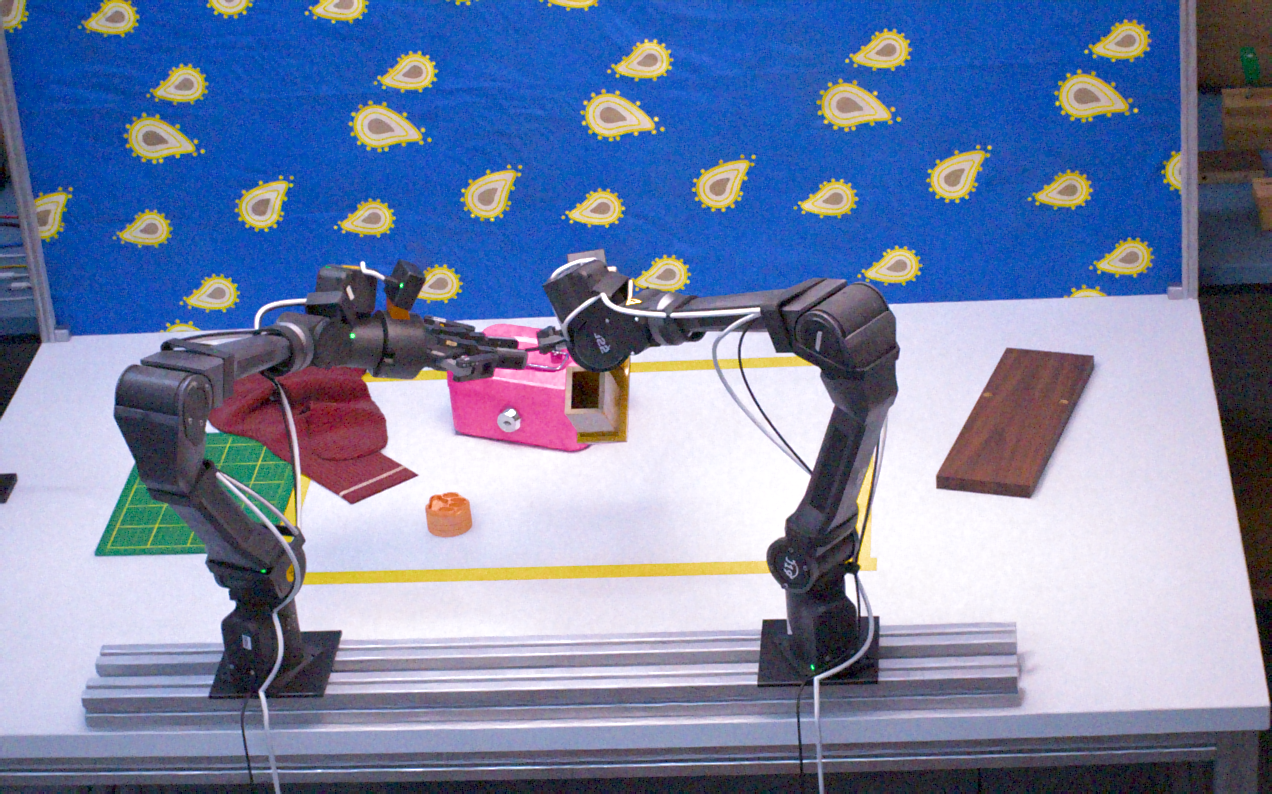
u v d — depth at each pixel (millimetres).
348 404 3940
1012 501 3592
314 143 4034
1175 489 3584
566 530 3617
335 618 3481
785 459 3726
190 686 3309
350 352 3336
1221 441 3677
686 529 3596
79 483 3817
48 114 4043
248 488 3145
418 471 3774
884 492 3635
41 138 4061
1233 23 4595
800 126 3970
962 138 3960
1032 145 3956
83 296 4169
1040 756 3235
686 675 3251
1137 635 3312
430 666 3323
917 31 3895
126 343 4164
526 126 4000
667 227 4053
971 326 4002
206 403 3052
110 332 4192
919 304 4072
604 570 3528
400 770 3307
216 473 3102
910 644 3263
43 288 4146
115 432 3932
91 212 4107
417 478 3759
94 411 3990
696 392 3900
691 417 3842
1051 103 3927
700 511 3631
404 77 3980
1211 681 3220
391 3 3933
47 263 4149
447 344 3386
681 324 3159
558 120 3992
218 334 3190
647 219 4050
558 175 4029
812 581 3161
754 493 3659
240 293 4148
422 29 3947
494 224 4070
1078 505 3570
